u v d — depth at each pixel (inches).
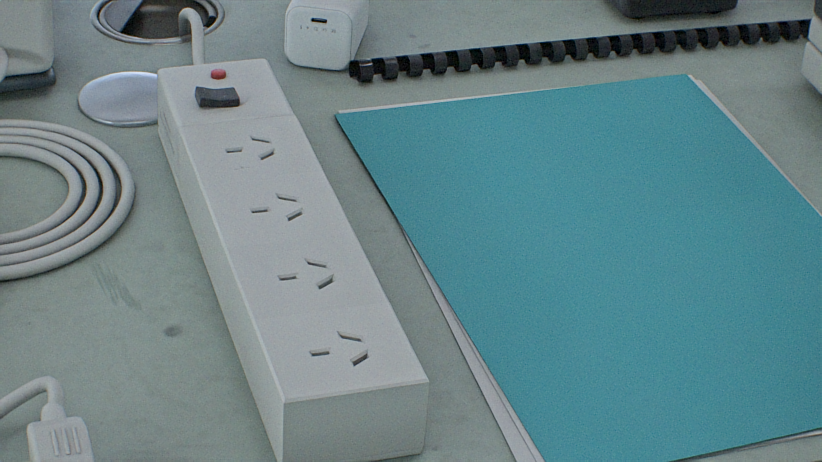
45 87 35.33
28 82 34.69
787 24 39.48
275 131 31.37
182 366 27.83
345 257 28.09
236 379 27.64
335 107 35.29
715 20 40.01
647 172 33.71
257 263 27.80
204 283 29.81
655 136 34.94
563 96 36.13
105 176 32.09
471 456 26.41
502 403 27.49
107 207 31.23
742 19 40.18
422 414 25.90
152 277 29.86
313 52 36.33
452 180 33.00
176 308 29.15
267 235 28.49
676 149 34.55
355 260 28.04
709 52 38.56
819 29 36.32
